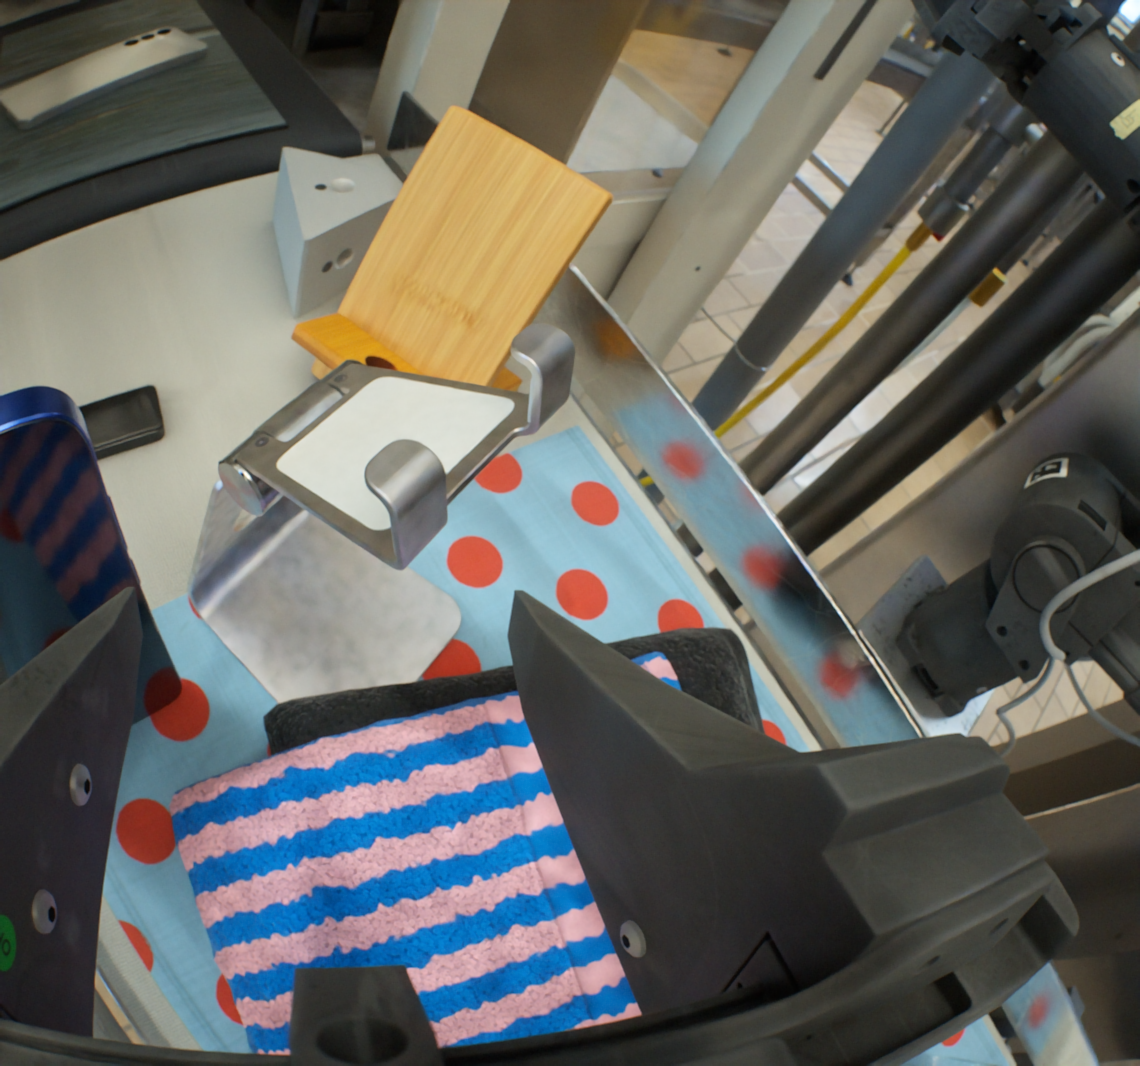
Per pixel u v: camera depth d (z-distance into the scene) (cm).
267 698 23.6
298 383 29.9
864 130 362.4
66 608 13.1
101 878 8.1
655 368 30.6
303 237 27.2
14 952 5.1
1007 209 30.8
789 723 31.0
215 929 17.8
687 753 8.4
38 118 30.5
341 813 19.2
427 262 26.4
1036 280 35.1
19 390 8.5
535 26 54.2
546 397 15.0
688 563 33.1
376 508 14.1
